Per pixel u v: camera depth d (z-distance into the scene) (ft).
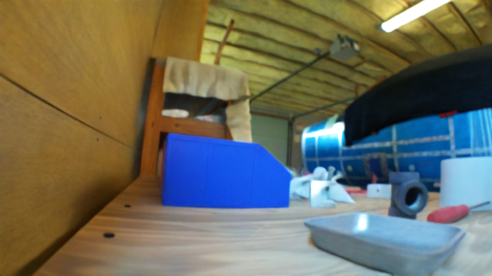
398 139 4.364
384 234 0.689
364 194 2.362
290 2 7.424
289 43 10.171
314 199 1.459
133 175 4.358
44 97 0.678
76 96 1.013
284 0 7.336
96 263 0.396
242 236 0.755
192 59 4.926
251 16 8.346
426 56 9.061
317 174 2.044
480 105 2.620
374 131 5.034
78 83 1.011
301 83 14.938
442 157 3.366
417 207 0.889
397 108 4.345
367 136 5.233
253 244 0.674
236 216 1.081
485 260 0.346
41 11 0.521
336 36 9.203
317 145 7.235
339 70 12.436
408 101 4.100
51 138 0.775
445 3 5.428
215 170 1.283
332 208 1.417
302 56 11.380
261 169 1.383
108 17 1.263
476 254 0.398
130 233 0.640
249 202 1.333
